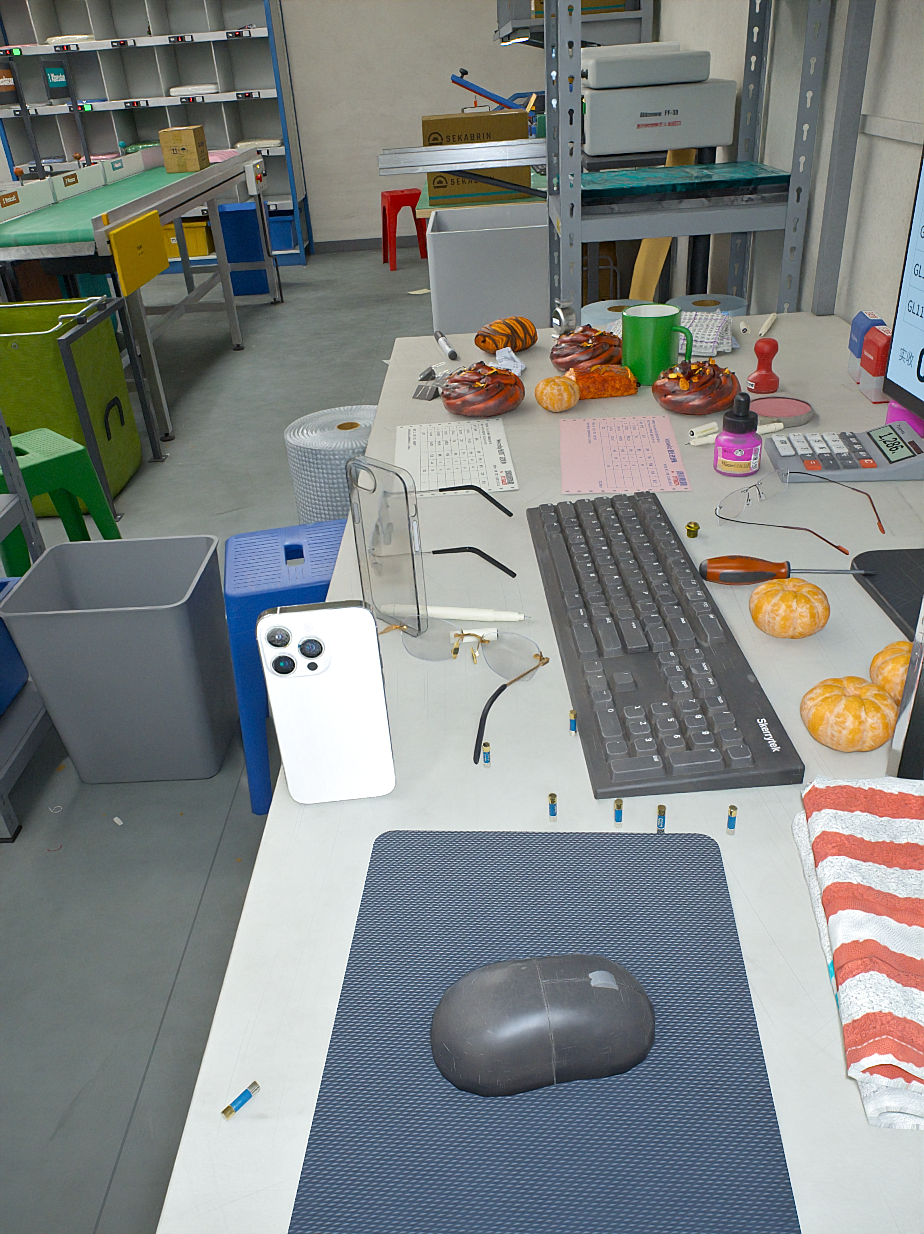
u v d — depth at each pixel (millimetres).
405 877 558
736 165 1937
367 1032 471
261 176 5079
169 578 1939
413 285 5861
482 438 1189
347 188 6855
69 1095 1323
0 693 1906
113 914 1605
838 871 496
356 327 5033
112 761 1867
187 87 6166
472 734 676
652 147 2128
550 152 2044
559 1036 431
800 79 1764
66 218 3424
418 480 1085
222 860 1698
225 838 1746
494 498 1029
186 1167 422
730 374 1202
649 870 550
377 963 506
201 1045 1377
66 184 3991
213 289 6171
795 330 1521
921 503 949
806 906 524
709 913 520
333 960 513
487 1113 431
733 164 1955
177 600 1962
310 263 6746
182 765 1871
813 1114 423
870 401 1213
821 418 1172
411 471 1110
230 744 1989
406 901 542
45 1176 1227
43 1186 1216
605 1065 437
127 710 1792
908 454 996
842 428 1139
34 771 1954
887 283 1428
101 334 3107
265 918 542
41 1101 1318
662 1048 453
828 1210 389
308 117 6623
